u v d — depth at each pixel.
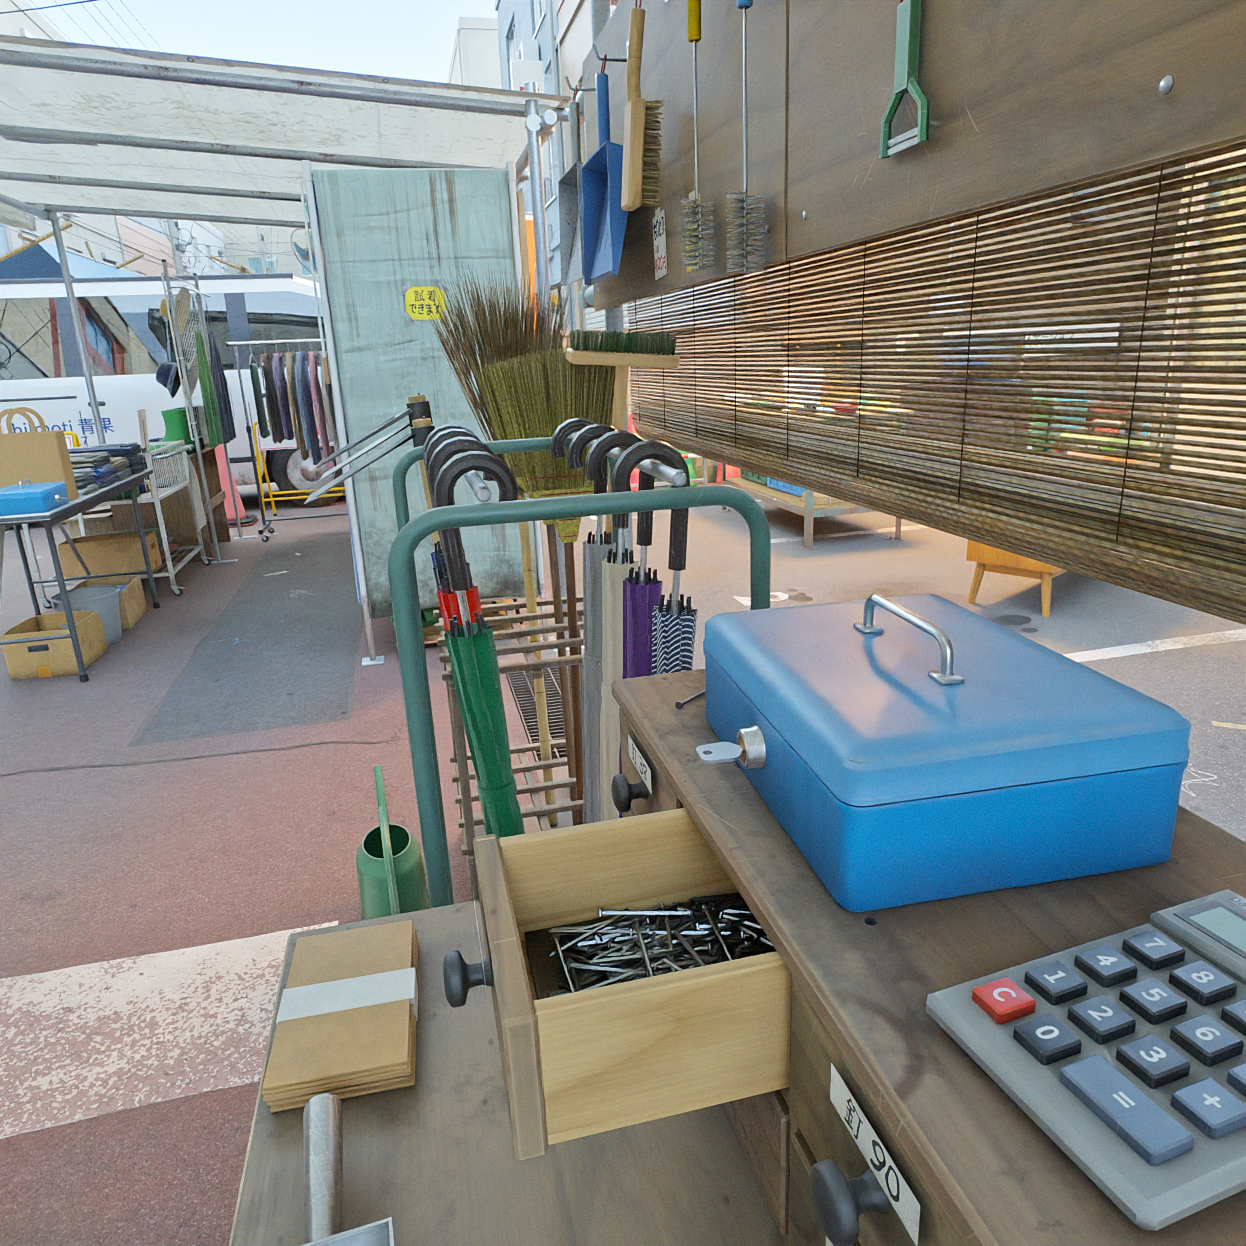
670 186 1.404
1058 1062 0.331
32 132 3.834
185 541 5.825
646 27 1.433
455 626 0.998
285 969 0.747
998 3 0.640
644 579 1.196
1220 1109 0.302
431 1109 0.601
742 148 1.113
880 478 1.087
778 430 1.368
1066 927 0.428
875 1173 0.351
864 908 0.441
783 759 0.508
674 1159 0.556
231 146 4.024
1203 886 0.455
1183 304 0.641
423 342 3.440
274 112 3.368
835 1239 0.346
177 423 5.603
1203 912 0.402
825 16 0.879
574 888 0.583
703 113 1.230
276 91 3.065
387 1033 0.641
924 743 0.430
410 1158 0.565
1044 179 0.615
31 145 4.072
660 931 0.563
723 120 1.163
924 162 0.748
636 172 1.350
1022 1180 0.301
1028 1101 0.319
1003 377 0.844
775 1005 0.449
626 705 0.728
